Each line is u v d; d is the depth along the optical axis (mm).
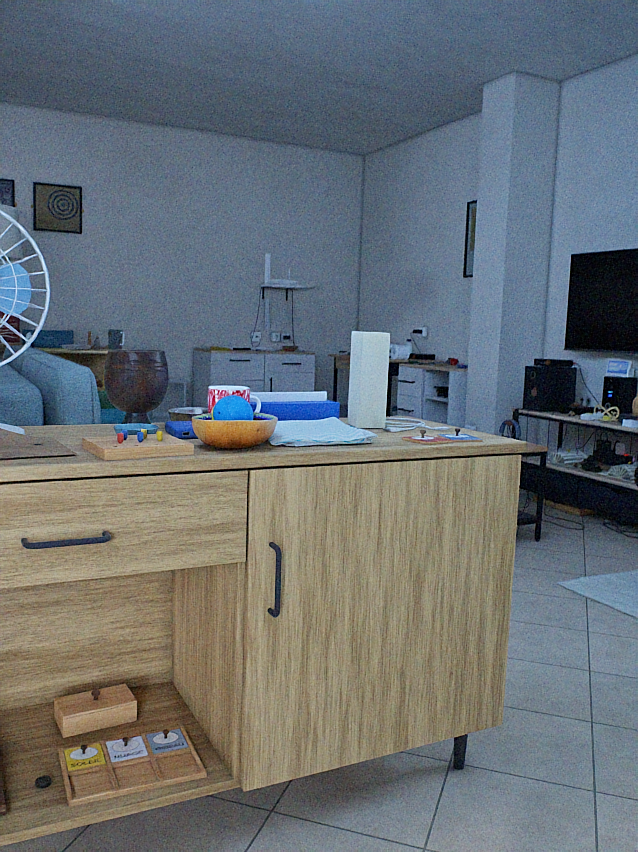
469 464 1489
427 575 1478
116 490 1184
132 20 3859
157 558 1228
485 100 4665
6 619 1557
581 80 4429
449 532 1488
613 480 3772
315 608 1373
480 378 4783
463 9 3595
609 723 1877
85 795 1287
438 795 1563
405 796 1556
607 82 4257
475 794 1570
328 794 1555
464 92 4855
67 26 3962
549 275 4712
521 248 4597
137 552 1212
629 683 2099
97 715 1510
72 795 1295
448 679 1536
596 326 4229
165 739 1472
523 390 4745
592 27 3745
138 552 1212
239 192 6254
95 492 1170
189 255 6134
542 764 1688
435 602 1495
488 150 4653
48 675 1611
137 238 5933
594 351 4246
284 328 6589
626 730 1845
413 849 1396
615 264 4096
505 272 4565
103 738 1485
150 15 3789
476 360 4815
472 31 3857
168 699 1650
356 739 1452
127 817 1459
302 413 1680
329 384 6855
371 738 1468
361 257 6815
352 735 1446
